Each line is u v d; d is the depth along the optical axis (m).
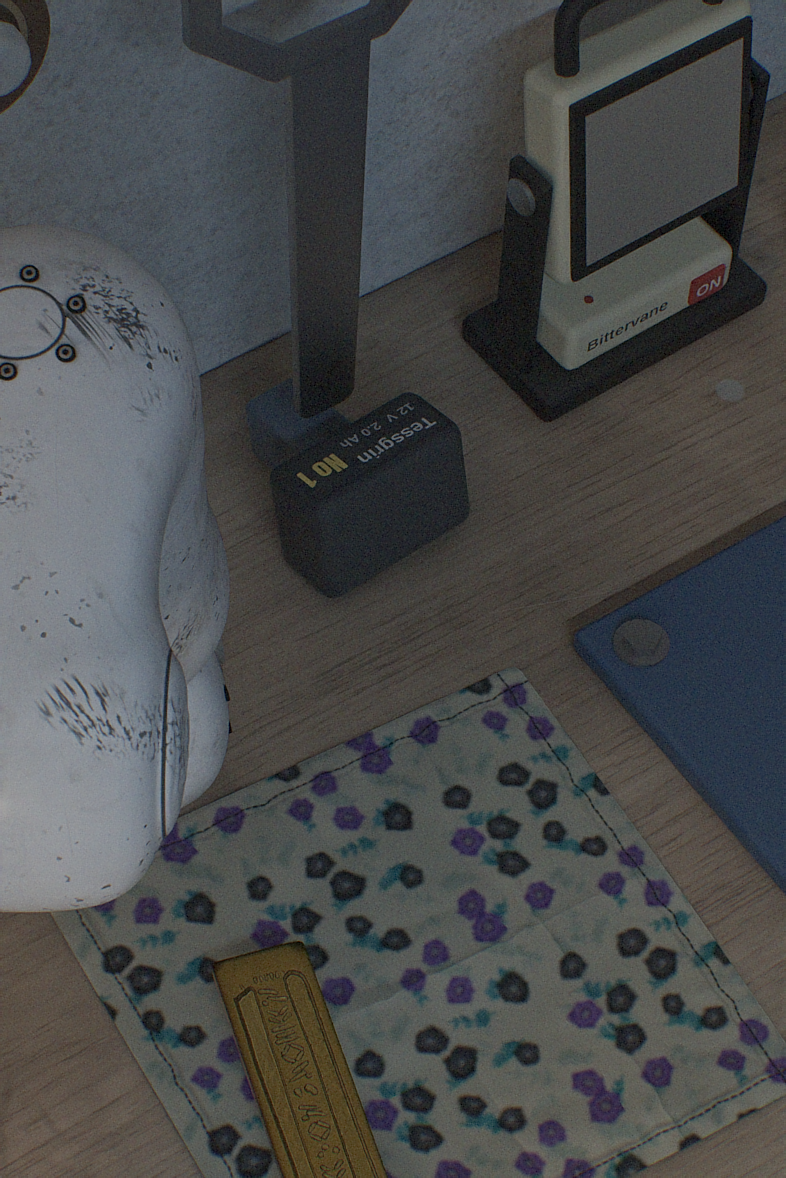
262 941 1.078
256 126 1.137
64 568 0.644
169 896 1.087
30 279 0.674
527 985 1.071
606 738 1.136
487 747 1.131
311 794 1.115
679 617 1.155
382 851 1.102
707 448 1.219
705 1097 1.048
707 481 1.209
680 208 1.184
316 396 1.164
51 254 0.682
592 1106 1.044
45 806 0.632
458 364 1.240
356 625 1.162
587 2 1.091
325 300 1.122
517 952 1.079
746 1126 1.043
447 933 1.083
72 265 0.680
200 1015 1.059
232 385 1.229
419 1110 1.041
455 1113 1.041
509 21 1.184
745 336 1.255
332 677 1.147
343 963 1.074
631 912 1.090
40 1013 1.059
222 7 1.075
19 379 0.660
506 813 1.113
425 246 1.265
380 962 1.075
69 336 0.667
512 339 1.212
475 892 1.093
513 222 1.161
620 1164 1.031
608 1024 1.063
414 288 1.264
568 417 1.226
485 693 1.145
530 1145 1.035
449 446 1.149
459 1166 1.029
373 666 1.151
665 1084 1.050
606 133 1.127
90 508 0.651
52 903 0.653
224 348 1.232
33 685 0.632
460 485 1.166
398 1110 1.041
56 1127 1.033
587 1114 1.042
